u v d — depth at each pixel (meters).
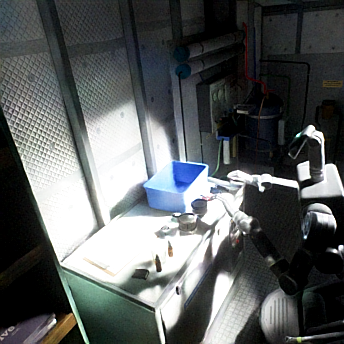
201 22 2.359
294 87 3.654
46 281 1.112
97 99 1.571
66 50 1.306
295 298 1.844
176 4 1.954
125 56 1.700
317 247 1.148
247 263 2.475
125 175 1.864
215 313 1.787
